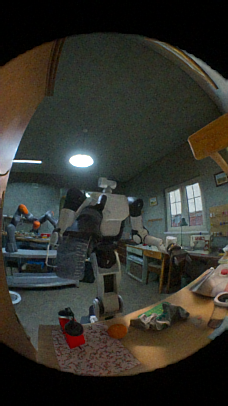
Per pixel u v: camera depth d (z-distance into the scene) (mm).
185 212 1922
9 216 2759
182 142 1864
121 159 2750
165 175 2447
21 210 1631
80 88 958
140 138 1957
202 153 126
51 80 340
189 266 1624
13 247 1444
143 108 1269
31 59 101
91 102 1205
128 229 3840
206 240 1151
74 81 838
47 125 1536
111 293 646
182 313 250
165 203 2497
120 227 731
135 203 815
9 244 1379
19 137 336
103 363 95
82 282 2089
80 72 717
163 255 1613
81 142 2101
